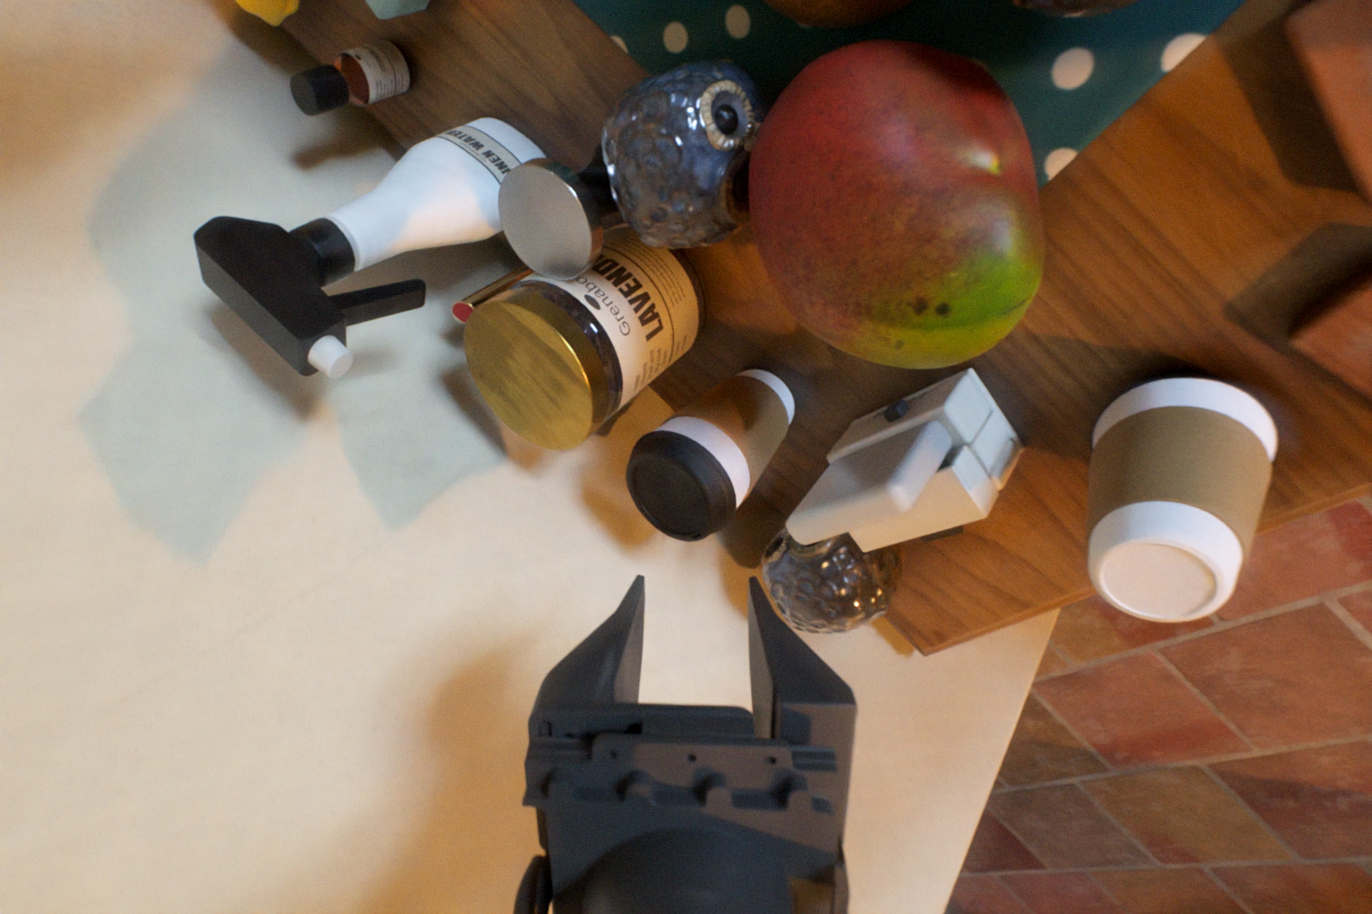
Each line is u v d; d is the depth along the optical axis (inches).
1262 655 46.73
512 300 14.90
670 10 14.28
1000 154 9.60
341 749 14.64
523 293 15.09
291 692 14.70
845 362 16.66
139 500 15.03
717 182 12.61
